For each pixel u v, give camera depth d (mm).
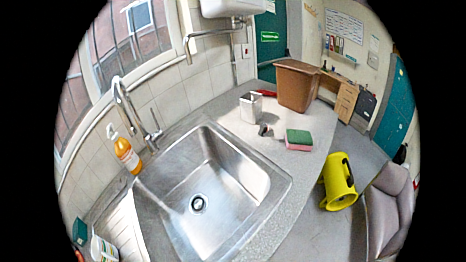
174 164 483
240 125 470
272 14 789
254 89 672
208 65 533
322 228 897
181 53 507
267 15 767
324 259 702
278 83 470
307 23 929
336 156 938
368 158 1221
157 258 227
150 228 305
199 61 490
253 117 442
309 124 437
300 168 324
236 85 702
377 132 1176
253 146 396
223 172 556
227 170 550
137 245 216
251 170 385
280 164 342
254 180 400
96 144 262
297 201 269
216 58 541
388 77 600
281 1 732
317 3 834
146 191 411
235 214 434
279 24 918
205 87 586
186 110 571
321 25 1239
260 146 393
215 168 575
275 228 239
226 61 590
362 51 921
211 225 415
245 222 255
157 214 425
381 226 344
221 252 217
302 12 745
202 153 573
